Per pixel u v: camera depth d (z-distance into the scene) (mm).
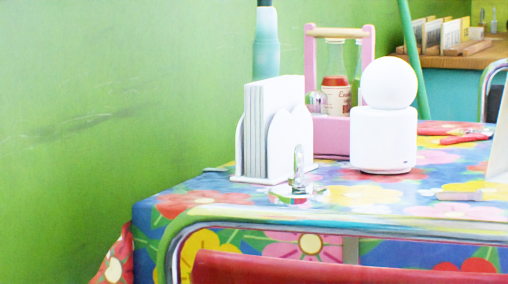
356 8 2616
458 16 3610
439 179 1607
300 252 1399
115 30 1595
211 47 1895
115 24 1595
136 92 1663
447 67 2796
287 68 2226
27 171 1410
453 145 1874
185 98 1815
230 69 1972
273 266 1067
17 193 1392
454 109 2829
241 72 2018
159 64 1725
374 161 1630
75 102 1507
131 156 1659
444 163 1721
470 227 984
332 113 1859
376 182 1590
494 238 977
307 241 1394
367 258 1370
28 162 1411
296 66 2272
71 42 1489
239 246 1423
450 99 2828
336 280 1044
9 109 1367
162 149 1750
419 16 3152
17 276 1400
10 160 1374
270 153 1572
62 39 1469
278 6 2165
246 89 1579
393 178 1616
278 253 1408
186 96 1818
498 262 1314
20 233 1402
